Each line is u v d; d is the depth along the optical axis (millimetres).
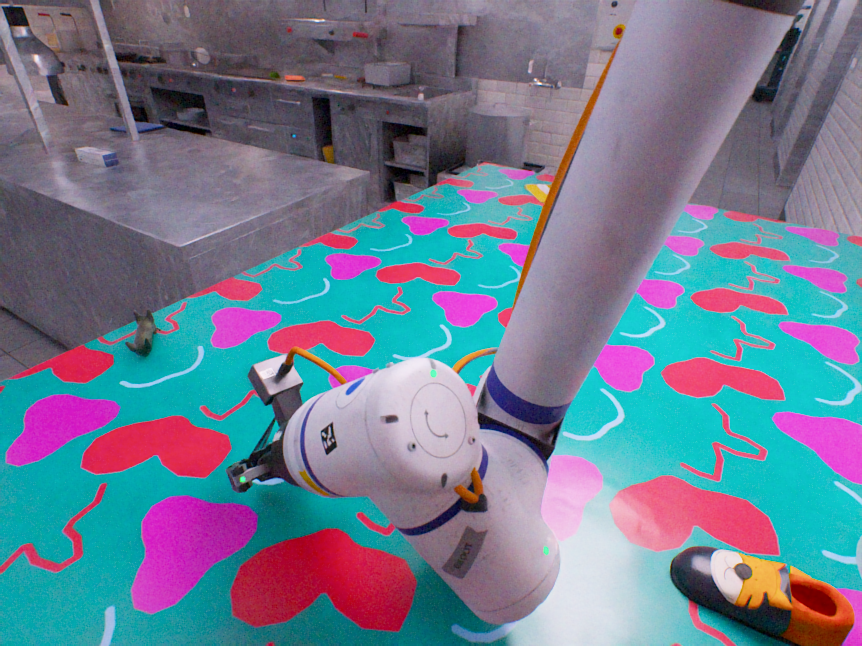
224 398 705
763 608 442
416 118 3007
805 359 822
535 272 386
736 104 278
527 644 441
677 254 1171
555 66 3076
